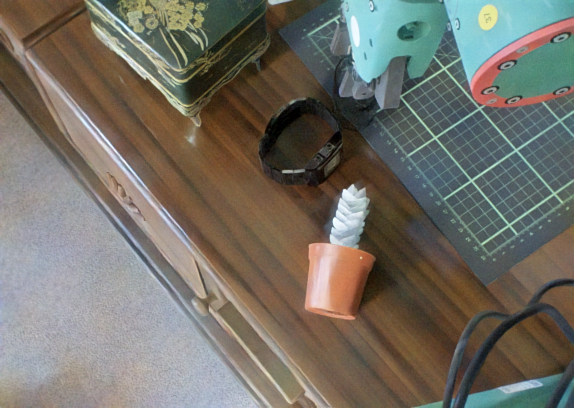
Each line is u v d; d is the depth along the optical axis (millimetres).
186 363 1396
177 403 1373
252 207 712
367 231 704
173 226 714
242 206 713
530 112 737
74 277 1450
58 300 1436
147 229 1207
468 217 704
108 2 658
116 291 1440
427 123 734
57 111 1181
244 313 687
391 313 679
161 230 1067
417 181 716
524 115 736
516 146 726
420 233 702
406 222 706
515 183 714
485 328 674
